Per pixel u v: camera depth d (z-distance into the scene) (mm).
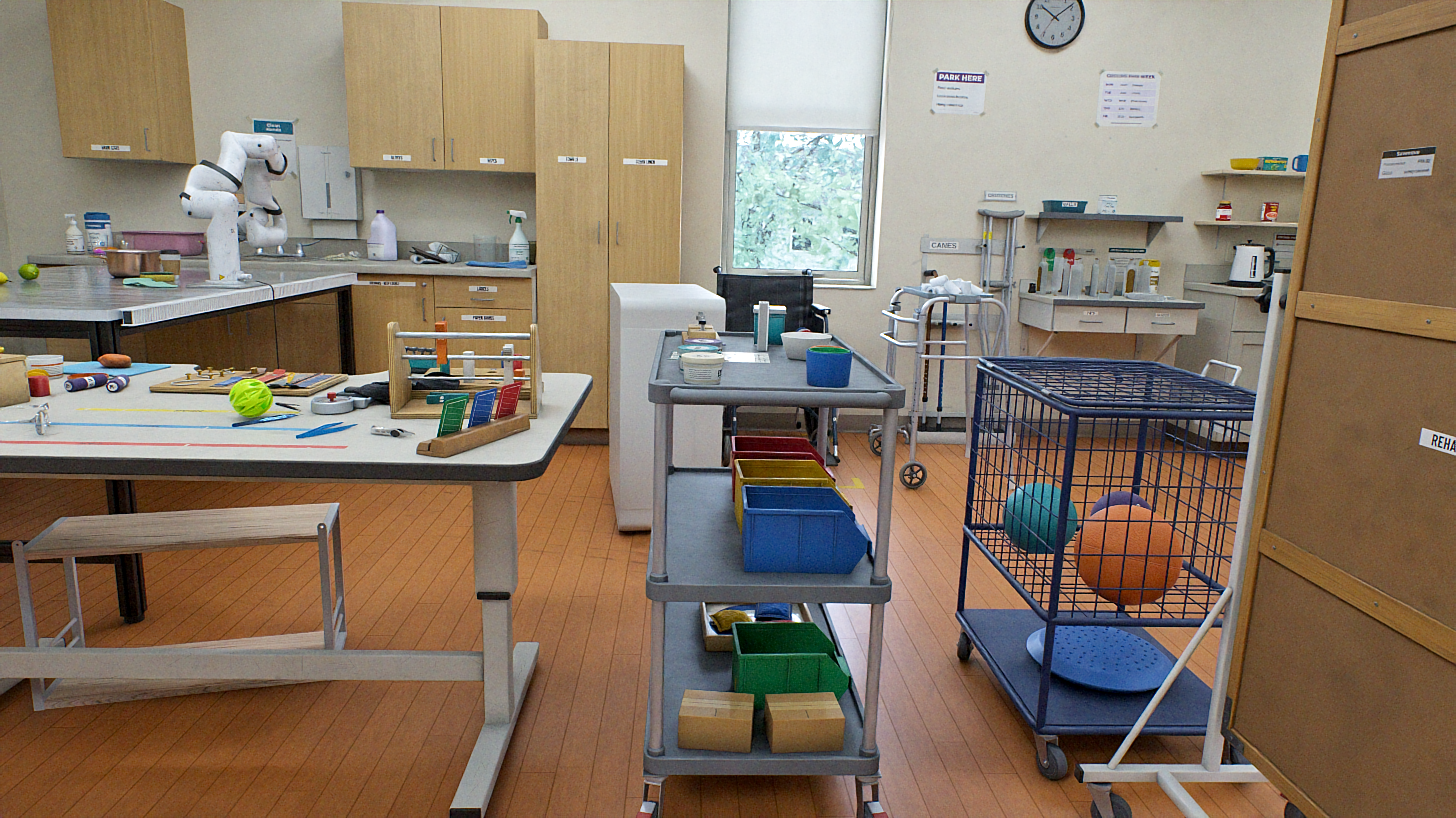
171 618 2580
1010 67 4828
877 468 4423
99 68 4332
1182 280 5098
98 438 1561
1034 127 4895
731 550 1833
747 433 5076
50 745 1959
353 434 1645
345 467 1468
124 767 1891
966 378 4591
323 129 4742
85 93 4352
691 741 1743
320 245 4841
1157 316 4634
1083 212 4847
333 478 1616
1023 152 4919
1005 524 2267
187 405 1841
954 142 4893
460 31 4368
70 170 4729
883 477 1614
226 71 4665
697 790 1874
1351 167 1433
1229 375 4691
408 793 1835
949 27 4774
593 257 4462
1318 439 1494
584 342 4544
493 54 4395
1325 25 4854
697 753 1733
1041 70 4837
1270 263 4745
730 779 1914
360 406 1854
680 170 4397
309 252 4845
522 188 4845
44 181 4734
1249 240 4710
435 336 1774
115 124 4385
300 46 4657
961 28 4777
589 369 4572
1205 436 4867
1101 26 4806
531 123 4466
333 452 1518
